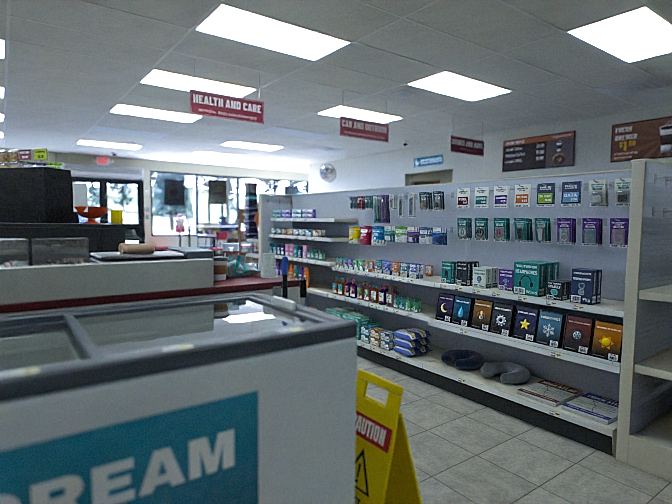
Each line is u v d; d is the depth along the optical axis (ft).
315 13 11.284
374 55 14.124
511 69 15.302
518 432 8.002
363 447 4.952
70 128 26.187
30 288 4.689
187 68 15.520
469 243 10.761
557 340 8.068
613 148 21.225
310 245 16.321
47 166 11.368
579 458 7.142
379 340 11.637
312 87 17.612
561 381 9.296
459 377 9.484
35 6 11.053
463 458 7.108
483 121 23.261
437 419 8.494
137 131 26.879
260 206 16.533
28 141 30.890
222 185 44.385
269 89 17.940
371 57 14.300
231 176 44.666
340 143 30.480
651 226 6.899
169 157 38.349
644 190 6.692
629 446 6.948
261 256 16.677
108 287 5.123
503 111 21.164
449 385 9.849
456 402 9.297
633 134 20.536
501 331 8.960
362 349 12.216
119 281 5.187
